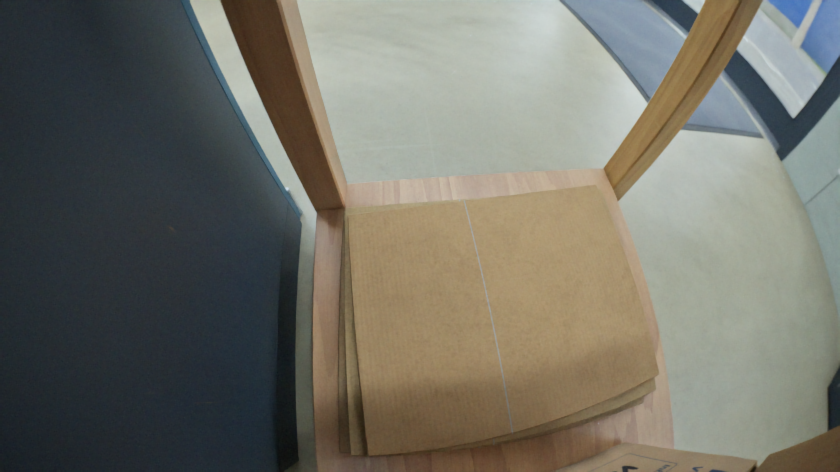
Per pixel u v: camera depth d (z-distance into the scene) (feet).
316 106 1.234
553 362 1.247
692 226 2.226
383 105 3.049
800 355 1.188
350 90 3.197
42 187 0.359
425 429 1.126
